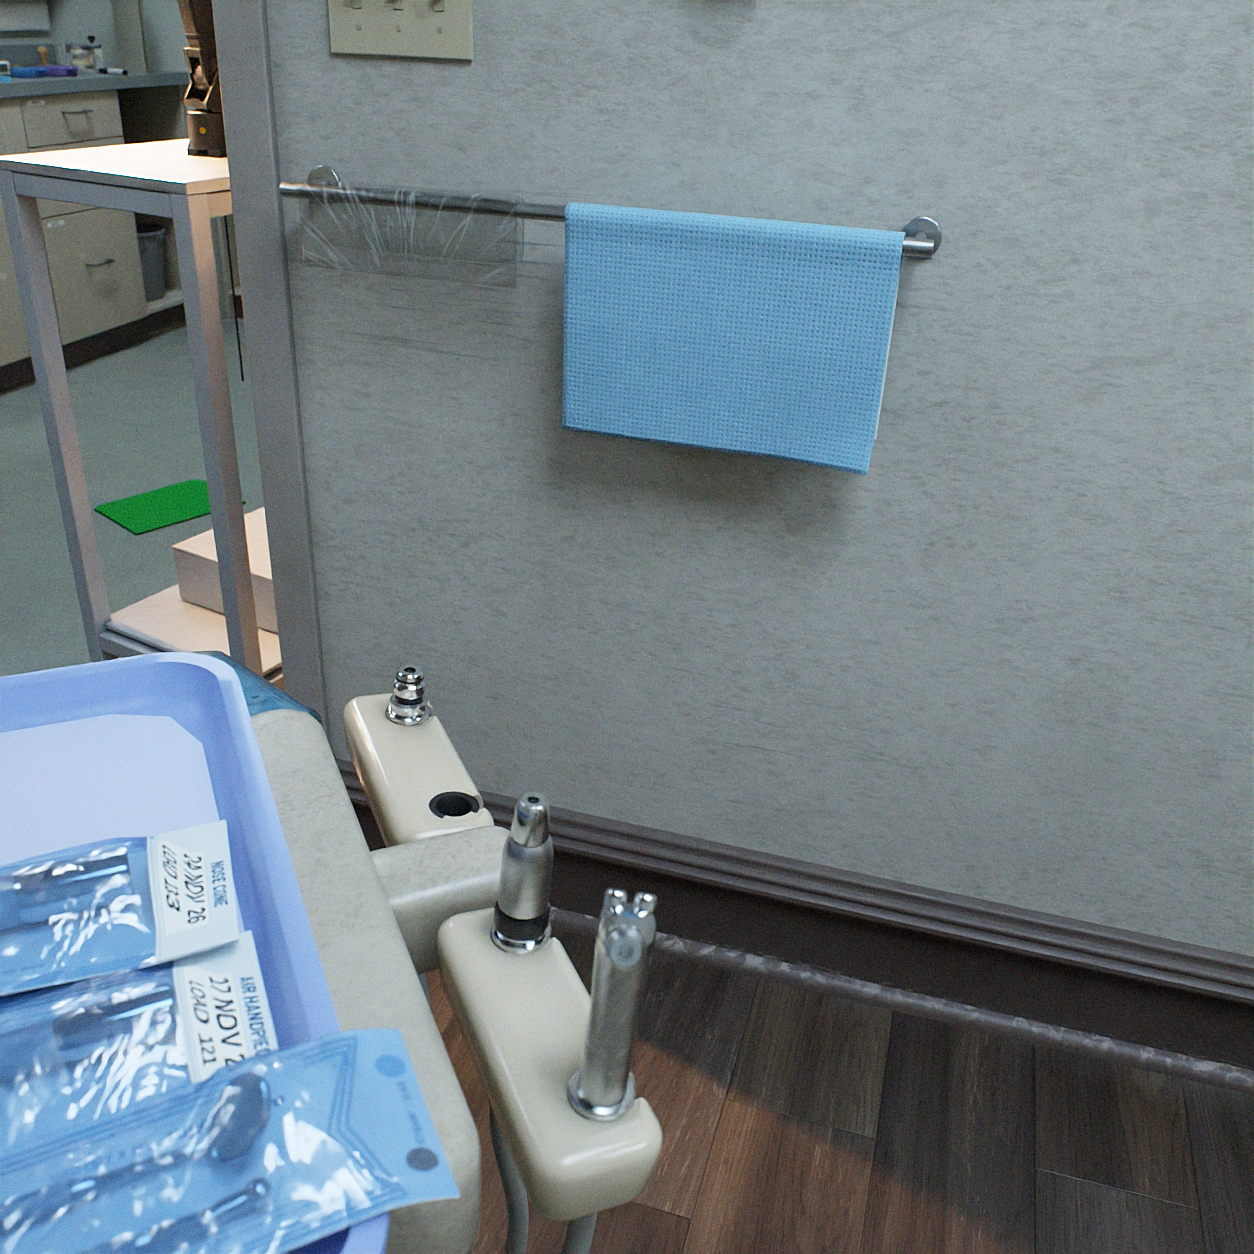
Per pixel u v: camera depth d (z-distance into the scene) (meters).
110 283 3.955
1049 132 1.057
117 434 3.346
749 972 1.563
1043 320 1.131
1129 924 1.405
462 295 1.293
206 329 1.487
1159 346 1.110
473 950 0.455
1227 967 1.373
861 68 1.078
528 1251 1.201
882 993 1.524
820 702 1.392
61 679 0.511
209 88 1.585
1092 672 1.277
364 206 1.279
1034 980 1.458
